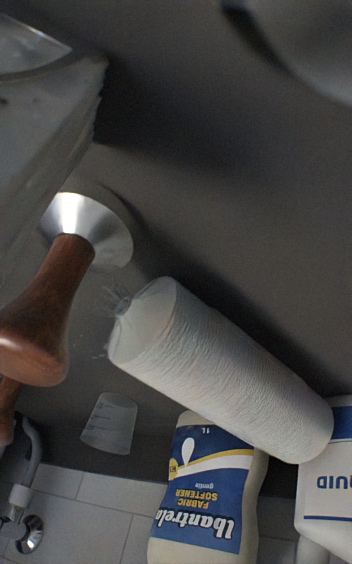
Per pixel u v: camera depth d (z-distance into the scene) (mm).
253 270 210
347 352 250
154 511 437
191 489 328
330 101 130
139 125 157
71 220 186
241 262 207
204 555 282
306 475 274
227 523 293
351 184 154
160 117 152
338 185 156
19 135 97
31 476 506
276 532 361
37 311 156
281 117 140
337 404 290
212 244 202
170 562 292
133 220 197
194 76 135
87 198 181
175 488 340
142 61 135
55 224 189
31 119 102
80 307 283
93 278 251
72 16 126
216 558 278
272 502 382
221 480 320
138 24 124
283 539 353
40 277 172
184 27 122
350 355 252
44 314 157
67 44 125
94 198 181
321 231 178
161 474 447
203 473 331
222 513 300
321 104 132
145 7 119
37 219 128
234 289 226
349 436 269
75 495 502
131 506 454
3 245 103
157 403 400
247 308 238
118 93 147
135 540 423
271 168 159
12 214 97
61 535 470
